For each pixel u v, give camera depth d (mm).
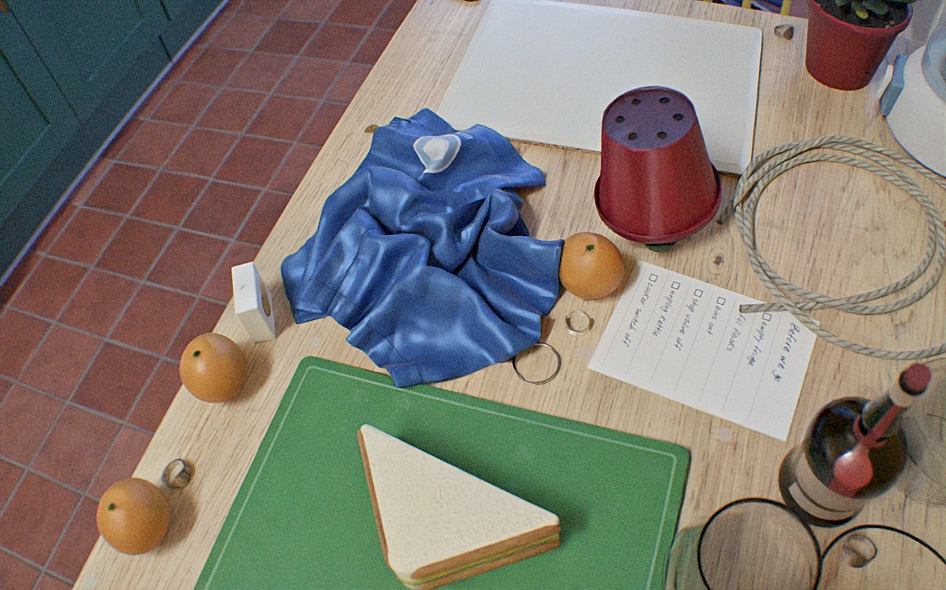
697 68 714
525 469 503
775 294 554
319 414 538
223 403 556
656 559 462
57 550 1277
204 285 1596
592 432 514
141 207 1745
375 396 543
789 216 612
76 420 1429
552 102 700
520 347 544
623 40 745
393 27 2049
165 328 1538
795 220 609
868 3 626
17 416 1444
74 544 1282
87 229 1721
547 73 725
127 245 1679
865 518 467
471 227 588
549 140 673
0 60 1446
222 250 1643
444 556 430
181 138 1869
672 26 753
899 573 445
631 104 547
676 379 535
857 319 552
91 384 1474
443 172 638
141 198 1765
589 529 476
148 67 1965
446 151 633
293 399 547
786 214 613
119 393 1457
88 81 1693
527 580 461
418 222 585
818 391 522
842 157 636
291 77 1965
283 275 613
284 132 1842
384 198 598
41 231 1734
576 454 506
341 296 585
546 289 583
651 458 499
